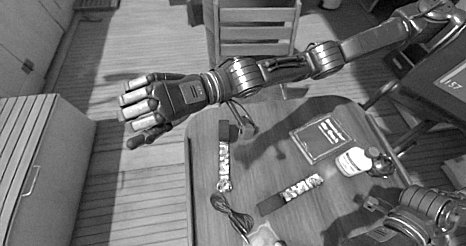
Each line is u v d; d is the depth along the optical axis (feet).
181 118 0.974
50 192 3.485
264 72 1.223
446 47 1.626
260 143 2.332
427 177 4.604
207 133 2.383
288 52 3.638
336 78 6.106
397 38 1.643
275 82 1.331
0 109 3.624
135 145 0.834
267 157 2.247
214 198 2.007
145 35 6.944
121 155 4.703
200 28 7.204
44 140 3.490
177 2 6.462
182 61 6.331
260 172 2.158
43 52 5.862
